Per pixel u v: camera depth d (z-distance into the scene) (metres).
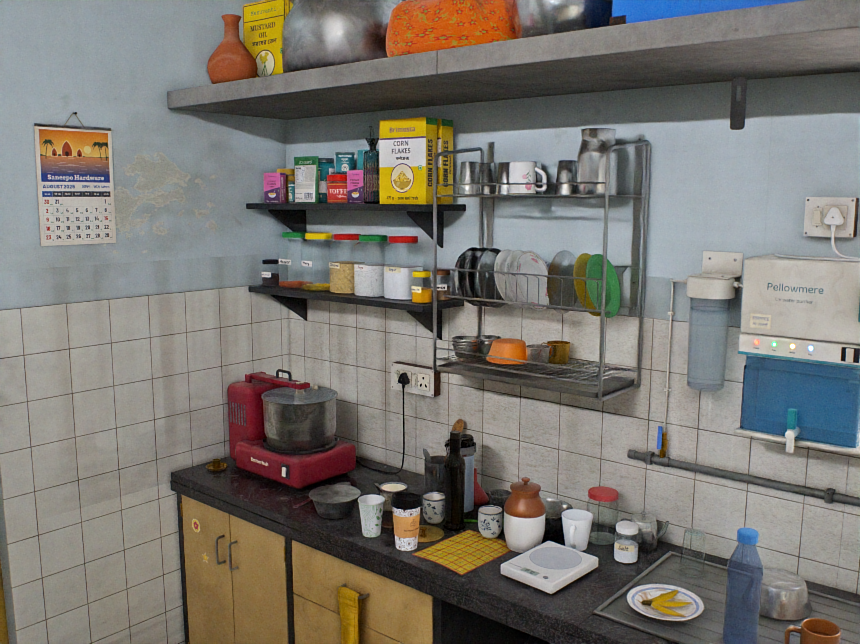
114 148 2.714
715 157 2.181
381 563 2.322
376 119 2.948
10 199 2.468
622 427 2.444
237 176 3.111
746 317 1.974
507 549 2.344
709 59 1.806
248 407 2.976
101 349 2.743
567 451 2.578
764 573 2.020
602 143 2.220
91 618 2.806
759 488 2.197
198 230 3.002
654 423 2.376
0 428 2.505
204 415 3.094
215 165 3.030
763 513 2.197
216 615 2.944
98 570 2.811
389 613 2.355
